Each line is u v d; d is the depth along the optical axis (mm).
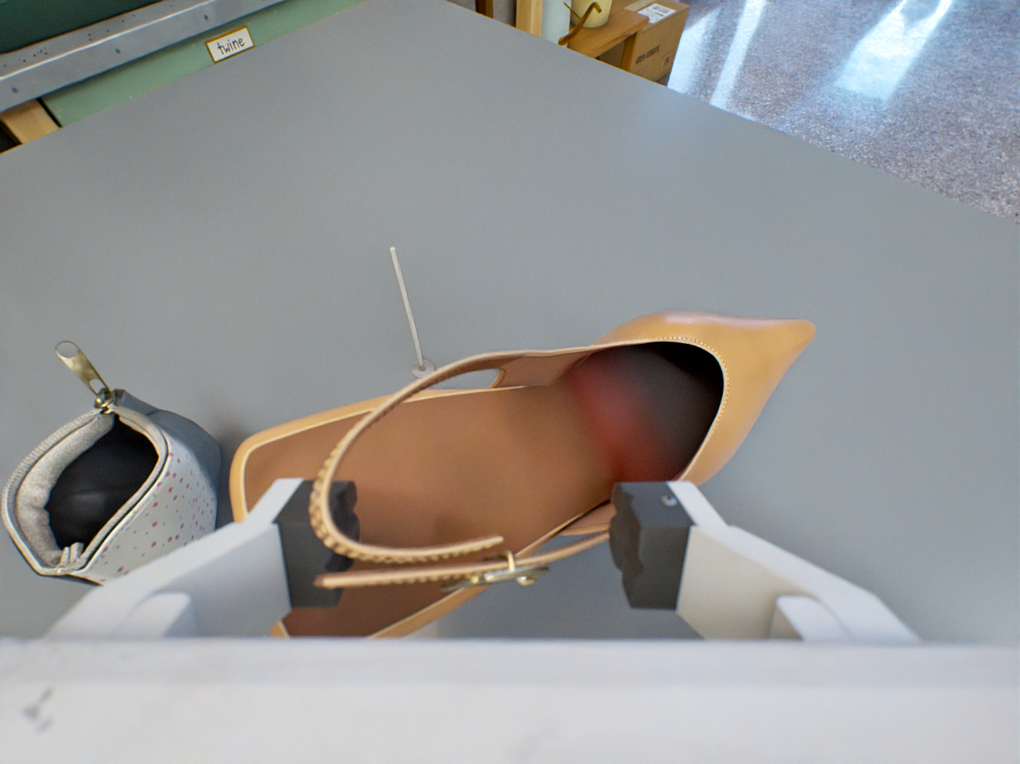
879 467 281
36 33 553
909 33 2188
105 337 348
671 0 1881
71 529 213
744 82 1995
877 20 2264
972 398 304
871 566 252
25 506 199
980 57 2058
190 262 387
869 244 380
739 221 397
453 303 357
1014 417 296
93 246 400
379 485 122
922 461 283
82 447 218
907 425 295
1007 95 1896
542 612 245
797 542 260
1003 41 2127
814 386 312
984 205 1555
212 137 482
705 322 190
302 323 350
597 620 242
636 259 377
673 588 83
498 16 1629
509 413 153
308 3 720
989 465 280
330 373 326
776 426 297
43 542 192
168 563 68
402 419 131
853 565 253
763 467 283
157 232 407
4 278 382
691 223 398
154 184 443
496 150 459
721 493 275
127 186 443
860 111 1860
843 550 257
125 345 343
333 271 378
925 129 1787
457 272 374
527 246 388
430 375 93
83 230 411
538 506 143
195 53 652
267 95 523
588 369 218
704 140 459
